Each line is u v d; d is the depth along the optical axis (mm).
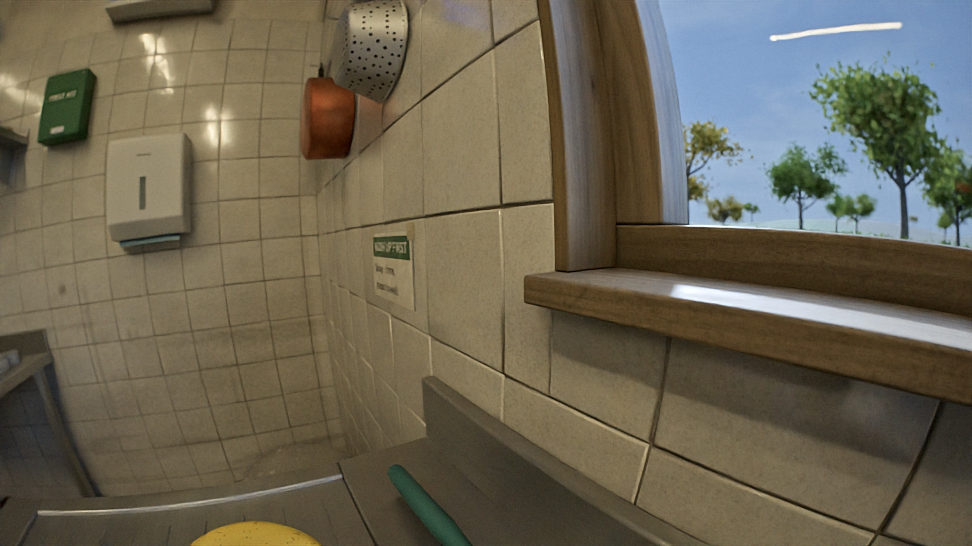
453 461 376
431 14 343
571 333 234
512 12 231
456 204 347
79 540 146
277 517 275
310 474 347
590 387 223
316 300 1245
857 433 77
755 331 105
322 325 1268
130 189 734
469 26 284
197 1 720
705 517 143
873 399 72
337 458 800
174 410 977
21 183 527
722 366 142
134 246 853
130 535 187
